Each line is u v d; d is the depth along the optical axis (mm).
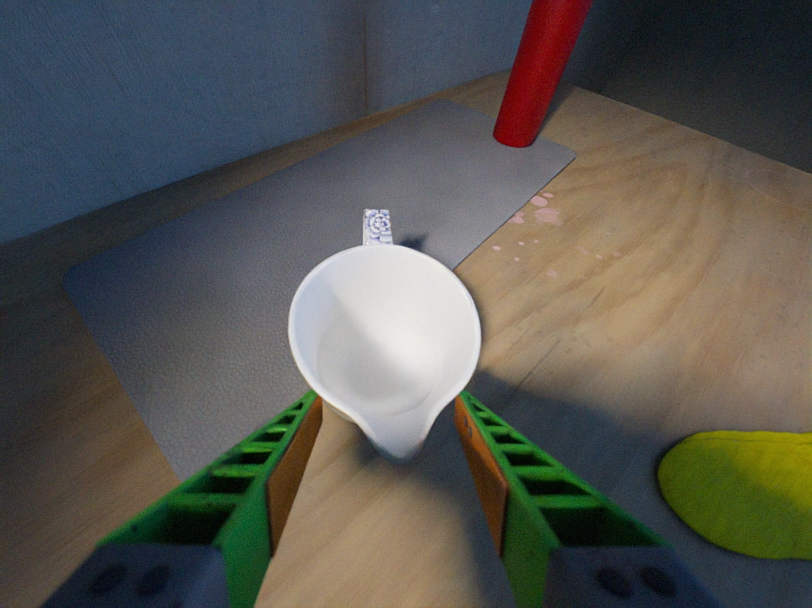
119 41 227
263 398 182
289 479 86
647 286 254
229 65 282
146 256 243
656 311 239
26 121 220
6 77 202
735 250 287
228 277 234
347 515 153
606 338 222
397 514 154
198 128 297
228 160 335
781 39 663
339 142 370
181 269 237
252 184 306
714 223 311
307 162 334
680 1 742
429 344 186
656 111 884
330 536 148
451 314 155
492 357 209
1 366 189
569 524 65
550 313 233
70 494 152
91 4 207
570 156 369
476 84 503
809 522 155
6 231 249
